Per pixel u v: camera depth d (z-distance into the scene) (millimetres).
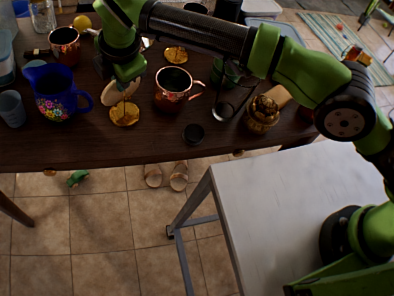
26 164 531
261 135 624
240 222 485
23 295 900
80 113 630
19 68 712
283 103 660
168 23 302
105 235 1130
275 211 501
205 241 1138
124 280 1002
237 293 974
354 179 551
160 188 1306
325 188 536
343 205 506
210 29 282
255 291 394
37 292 920
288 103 700
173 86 673
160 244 1121
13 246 1039
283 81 264
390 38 2662
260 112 579
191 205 729
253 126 611
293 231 471
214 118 649
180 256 917
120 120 618
